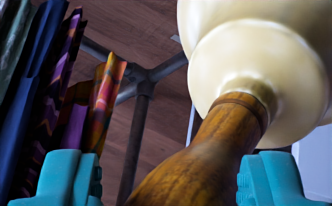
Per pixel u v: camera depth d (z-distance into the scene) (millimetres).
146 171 2830
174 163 184
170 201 170
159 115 2516
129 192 1899
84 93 1831
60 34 1755
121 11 2121
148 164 2786
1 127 1575
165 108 2478
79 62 2340
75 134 1611
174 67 2007
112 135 2658
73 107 1673
